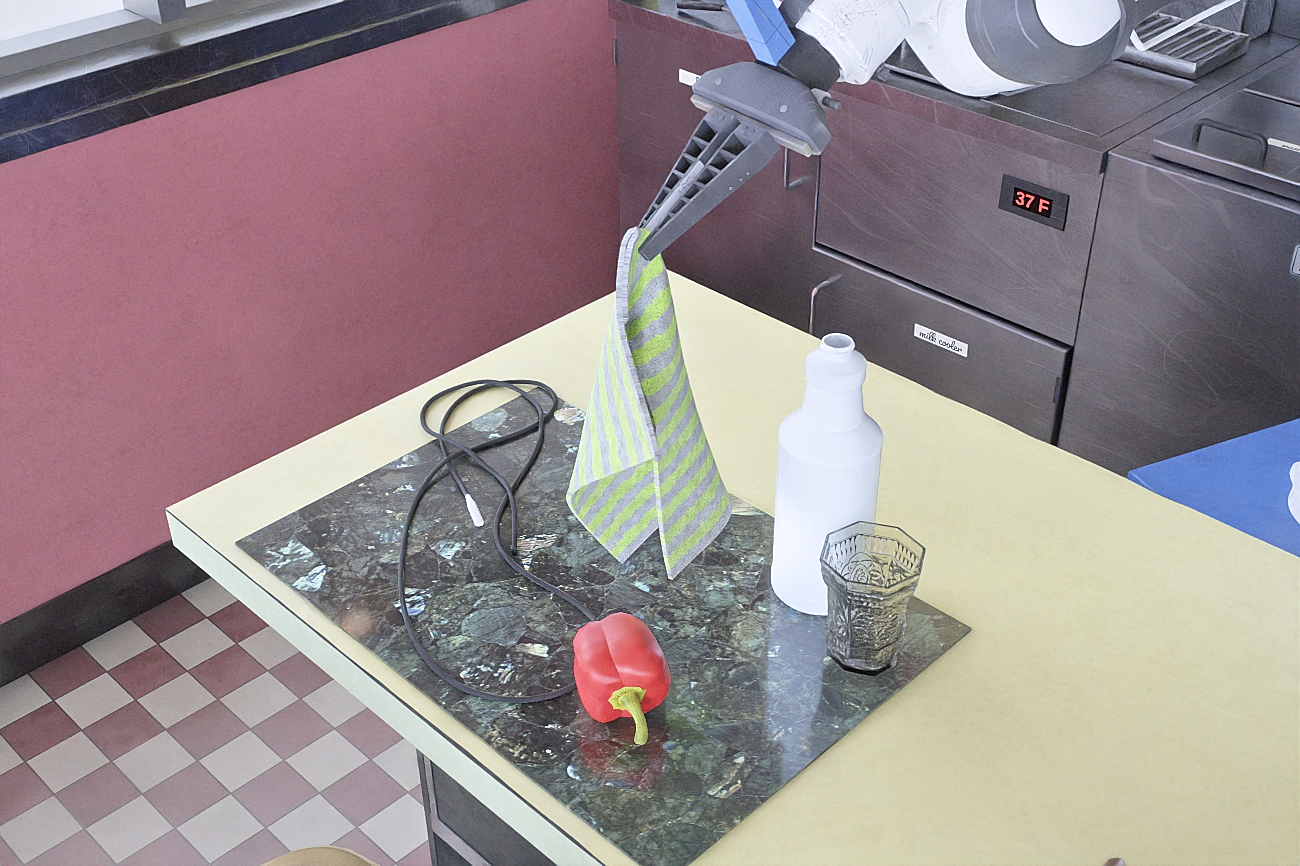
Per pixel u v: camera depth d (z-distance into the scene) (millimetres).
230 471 2749
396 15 2613
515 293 3107
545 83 2933
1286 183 2055
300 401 2803
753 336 1685
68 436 2472
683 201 1035
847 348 1166
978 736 1168
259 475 1468
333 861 1426
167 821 2315
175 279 2502
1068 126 2284
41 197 2272
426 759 1830
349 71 2589
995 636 1264
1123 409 2379
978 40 990
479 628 1273
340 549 1364
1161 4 987
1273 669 1228
